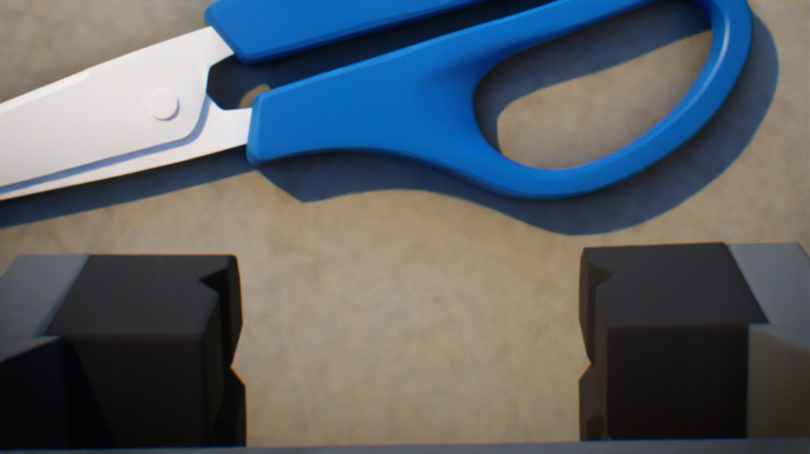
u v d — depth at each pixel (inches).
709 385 3.66
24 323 3.69
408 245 8.53
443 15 8.78
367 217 8.51
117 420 3.67
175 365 3.65
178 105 8.22
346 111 8.30
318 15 8.35
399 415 8.37
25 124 8.04
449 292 8.54
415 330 8.46
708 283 3.89
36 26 8.31
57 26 8.34
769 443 2.32
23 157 8.01
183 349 3.64
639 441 2.35
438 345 8.48
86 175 8.10
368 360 8.39
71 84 8.12
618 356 3.65
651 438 3.68
